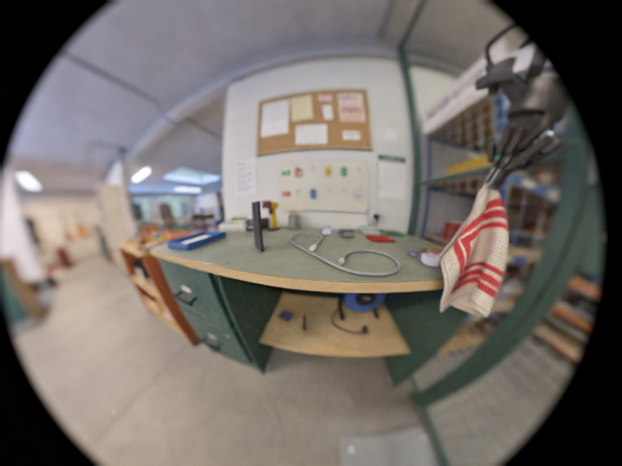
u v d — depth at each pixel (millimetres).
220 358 584
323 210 767
